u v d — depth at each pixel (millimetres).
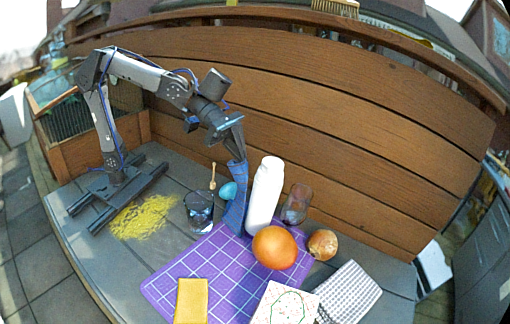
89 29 5995
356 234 625
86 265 439
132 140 993
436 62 253
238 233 540
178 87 460
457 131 275
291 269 474
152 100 1044
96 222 533
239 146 481
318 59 496
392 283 380
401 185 459
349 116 508
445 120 298
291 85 585
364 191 556
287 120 653
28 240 1015
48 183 1559
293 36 508
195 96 501
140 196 688
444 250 920
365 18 2697
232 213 571
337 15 386
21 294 670
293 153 681
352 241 539
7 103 1776
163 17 733
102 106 485
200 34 695
